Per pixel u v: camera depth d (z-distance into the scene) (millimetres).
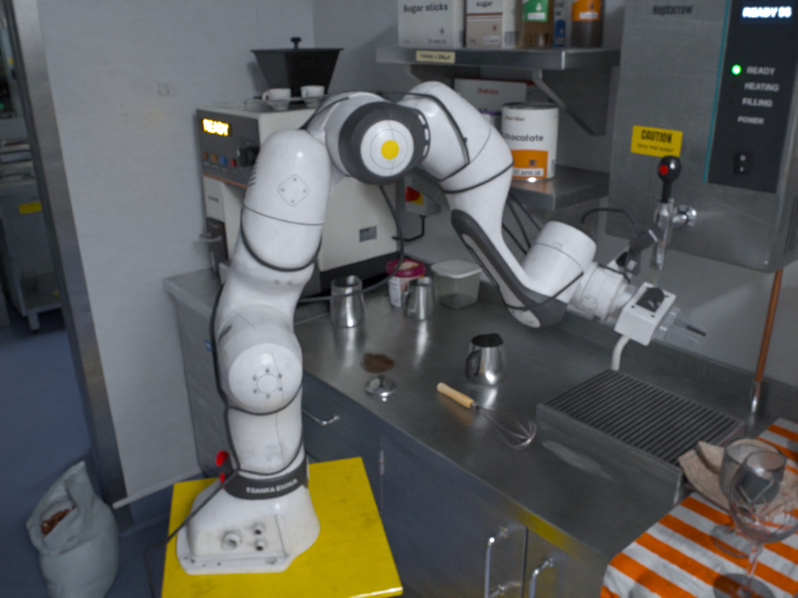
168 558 1043
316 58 2395
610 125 1579
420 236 2144
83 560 2065
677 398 1413
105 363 2206
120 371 2247
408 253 2268
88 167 2012
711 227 1231
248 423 953
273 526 1016
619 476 1224
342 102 898
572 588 1145
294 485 1022
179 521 1123
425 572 1490
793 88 1067
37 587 2177
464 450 1309
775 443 1307
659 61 1228
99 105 1985
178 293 2164
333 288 1842
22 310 3915
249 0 2192
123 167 2078
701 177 1222
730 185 1183
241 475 1008
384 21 2080
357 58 2222
